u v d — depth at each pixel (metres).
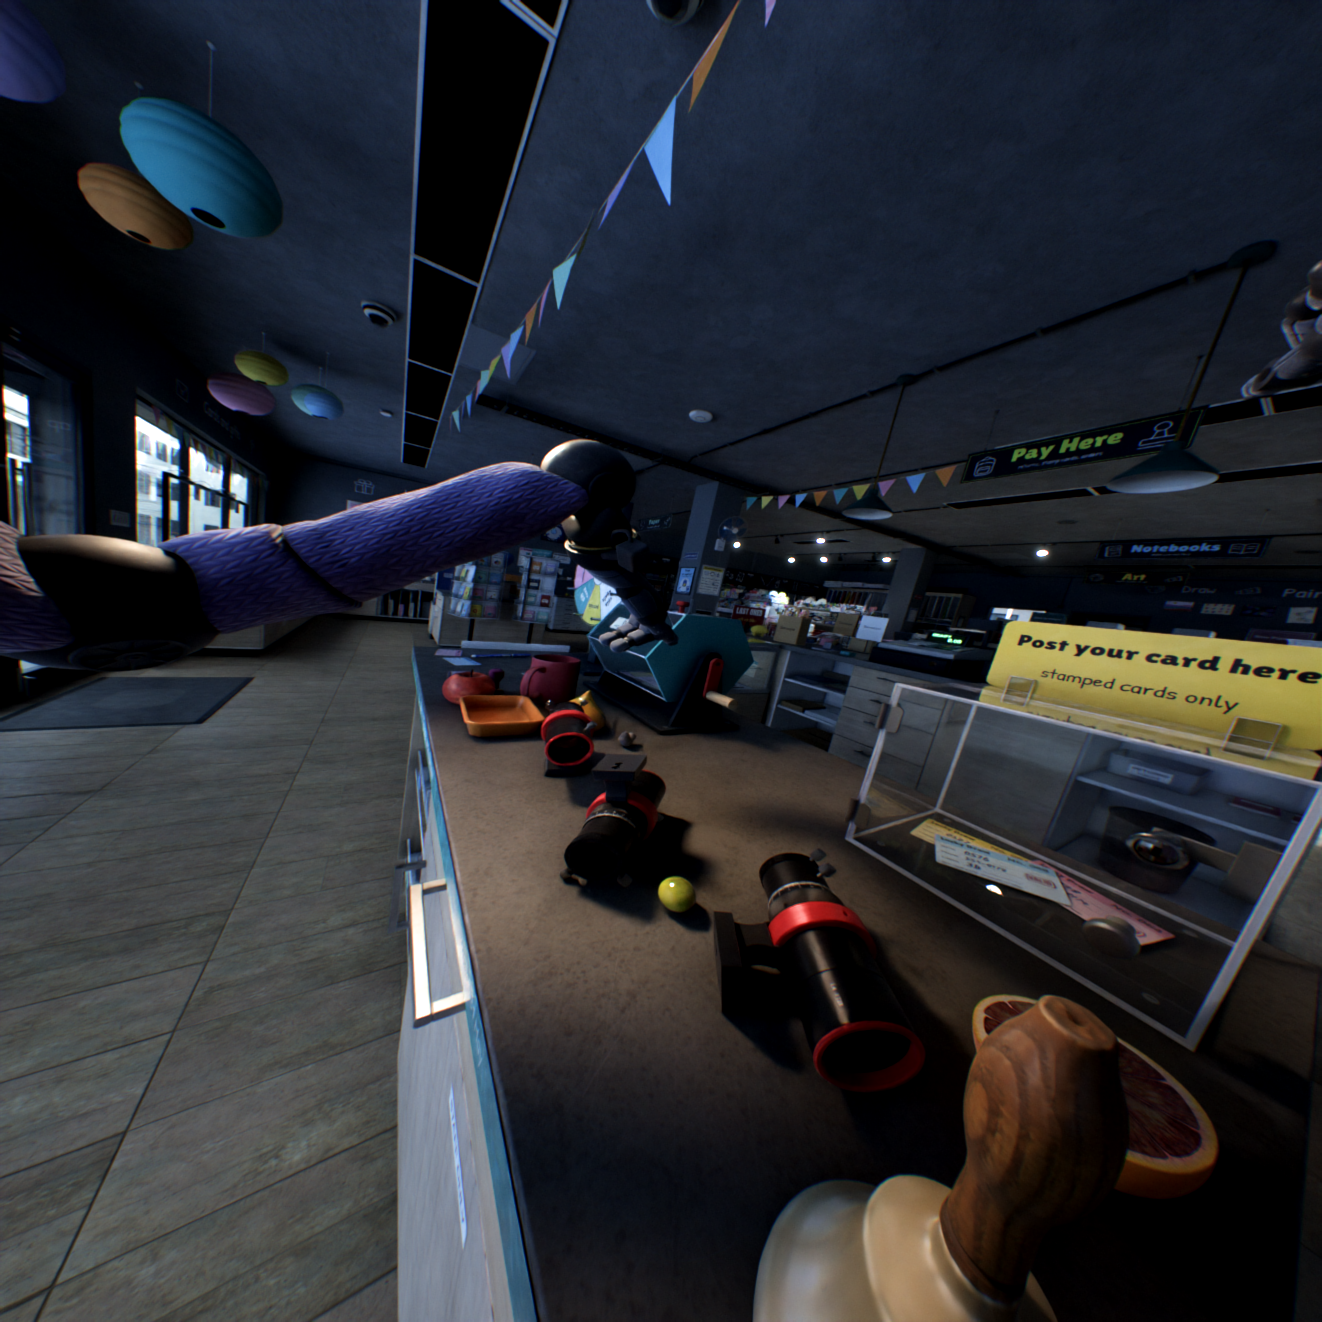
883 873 0.352
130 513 2.892
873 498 2.505
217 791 1.553
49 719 1.945
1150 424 2.098
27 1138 0.624
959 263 1.648
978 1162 0.098
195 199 1.251
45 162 1.705
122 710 2.140
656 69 1.159
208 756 1.798
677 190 1.495
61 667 0.214
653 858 0.334
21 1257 0.523
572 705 0.517
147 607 0.212
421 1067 0.483
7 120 1.545
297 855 1.276
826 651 2.610
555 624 7.919
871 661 2.307
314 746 2.014
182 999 0.839
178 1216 0.570
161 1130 0.650
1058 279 1.664
